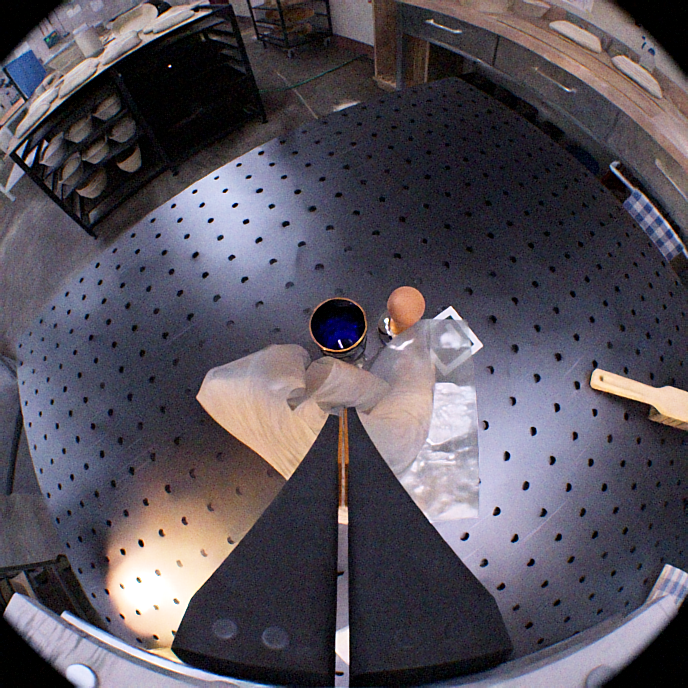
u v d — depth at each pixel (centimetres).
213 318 44.8
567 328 39.4
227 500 36.5
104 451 39.7
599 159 109.0
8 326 147.9
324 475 8.7
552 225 45.1
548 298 41.1
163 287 47.7
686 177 41.5
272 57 213.5
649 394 30.2
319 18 190.6
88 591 31.4
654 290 39.4
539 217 45.7
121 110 113.8
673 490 28.1
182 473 38.0
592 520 30.2
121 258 51.2
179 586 32.5
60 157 108.1
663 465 30.1
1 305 156.8
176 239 50.7
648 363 35.8
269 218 49.7
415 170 50.6
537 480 33.6
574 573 27.9
